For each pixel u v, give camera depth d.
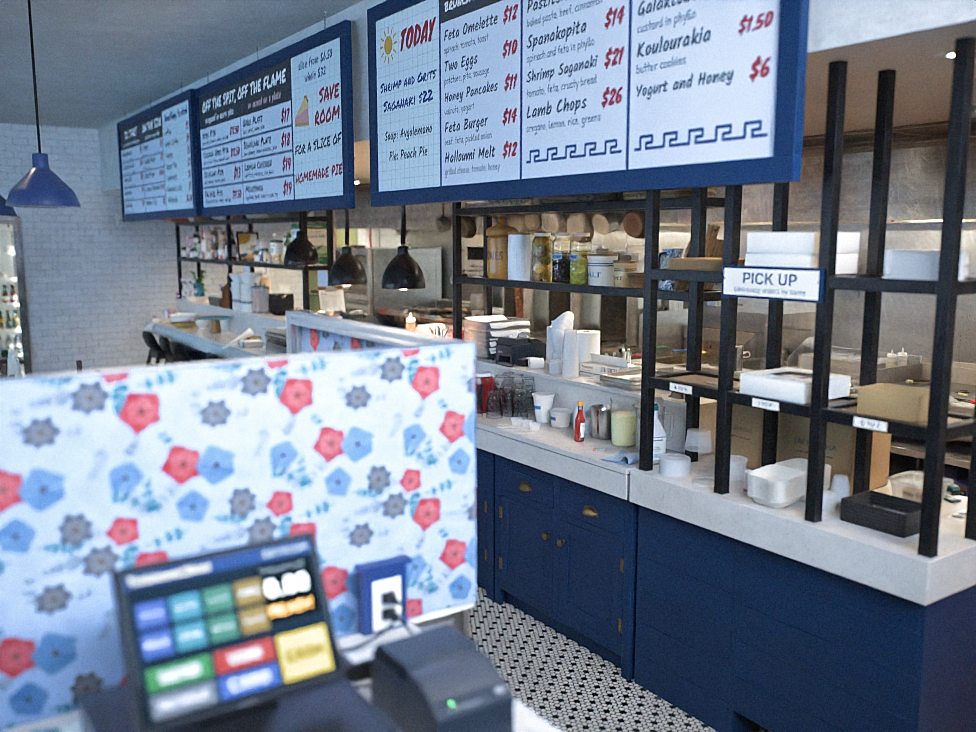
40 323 10.384
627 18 3.040
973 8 2.173
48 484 1.680
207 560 1.460
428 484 2.162
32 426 1.651
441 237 10.989
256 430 1.895
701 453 3.804
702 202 3.512
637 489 3.510
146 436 1.770
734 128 2.704
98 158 10.521
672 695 3.514
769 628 3.087
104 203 10.617
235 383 1.857
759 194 5.473
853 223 6.155
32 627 1.692
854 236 2.954
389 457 2.085
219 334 8.440
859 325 6.372
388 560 2.016
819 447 2.847
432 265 10.839
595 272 4.304
